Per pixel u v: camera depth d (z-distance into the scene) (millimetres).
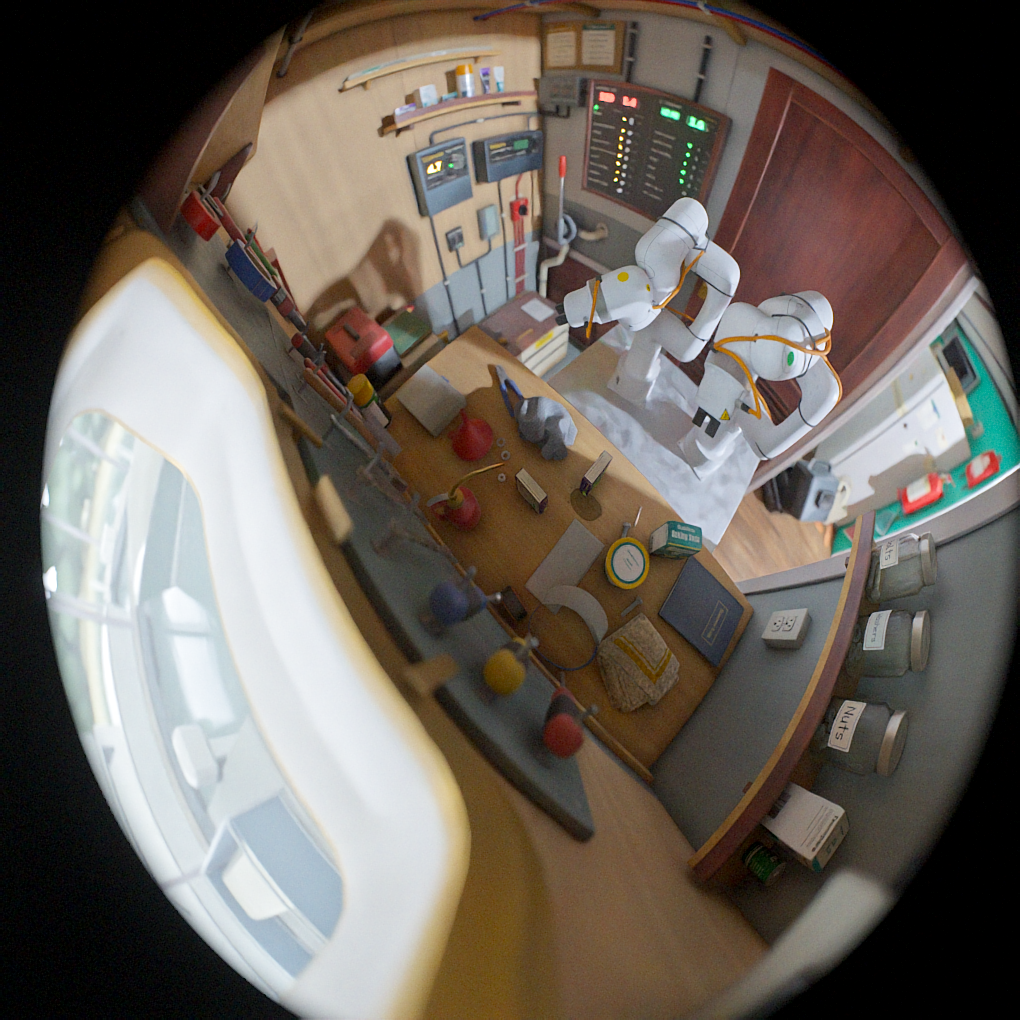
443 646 221
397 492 592
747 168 360
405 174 627
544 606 645
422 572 334
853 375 502
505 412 772
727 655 597
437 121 496
